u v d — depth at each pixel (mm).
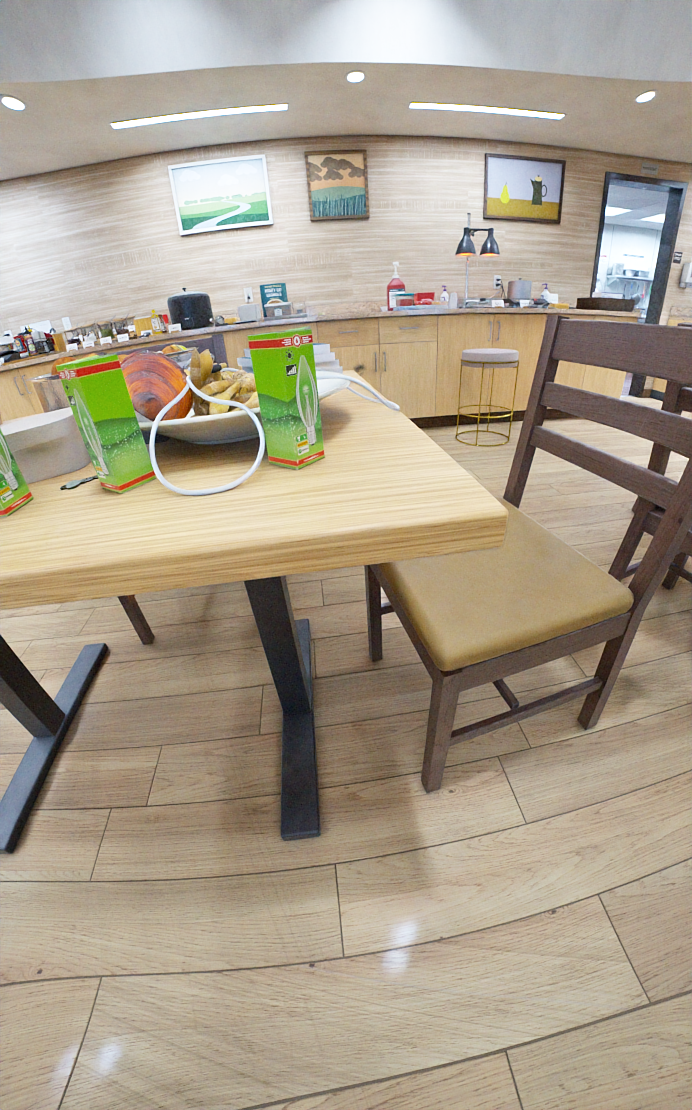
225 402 333
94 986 485
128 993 480
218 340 1129
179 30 1504
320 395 362
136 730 920
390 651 1108
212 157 2461
